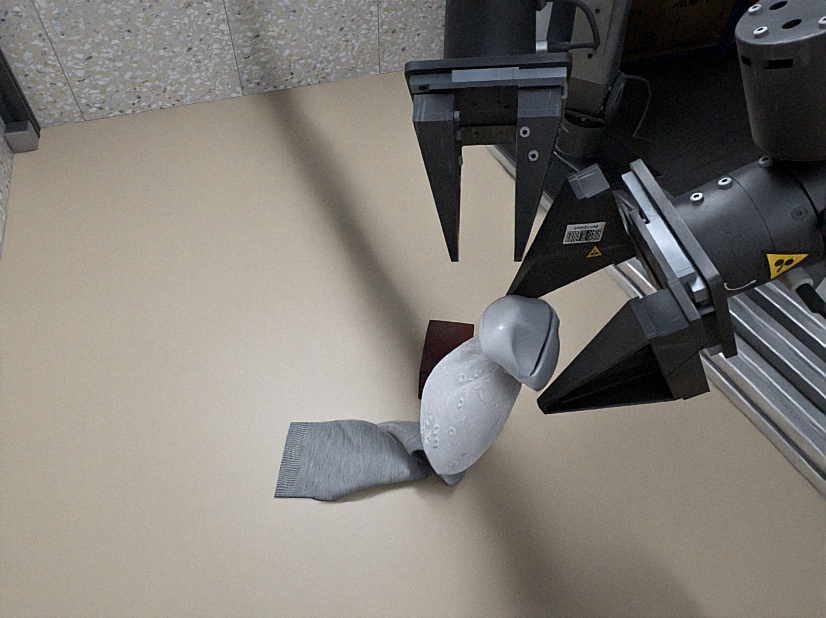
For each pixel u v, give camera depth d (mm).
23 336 656
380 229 811
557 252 353
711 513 526
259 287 722
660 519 520
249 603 463
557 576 483
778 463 563
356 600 466
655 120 2559
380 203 855
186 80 1030
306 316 688
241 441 567
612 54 696
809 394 589
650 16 2673
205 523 508
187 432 573
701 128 2516
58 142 956
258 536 501
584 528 513
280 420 585
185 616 455
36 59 917
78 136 971
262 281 730
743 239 272
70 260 749
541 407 325
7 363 628
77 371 623
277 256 765
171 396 603
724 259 276
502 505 526
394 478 531
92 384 611
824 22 213
